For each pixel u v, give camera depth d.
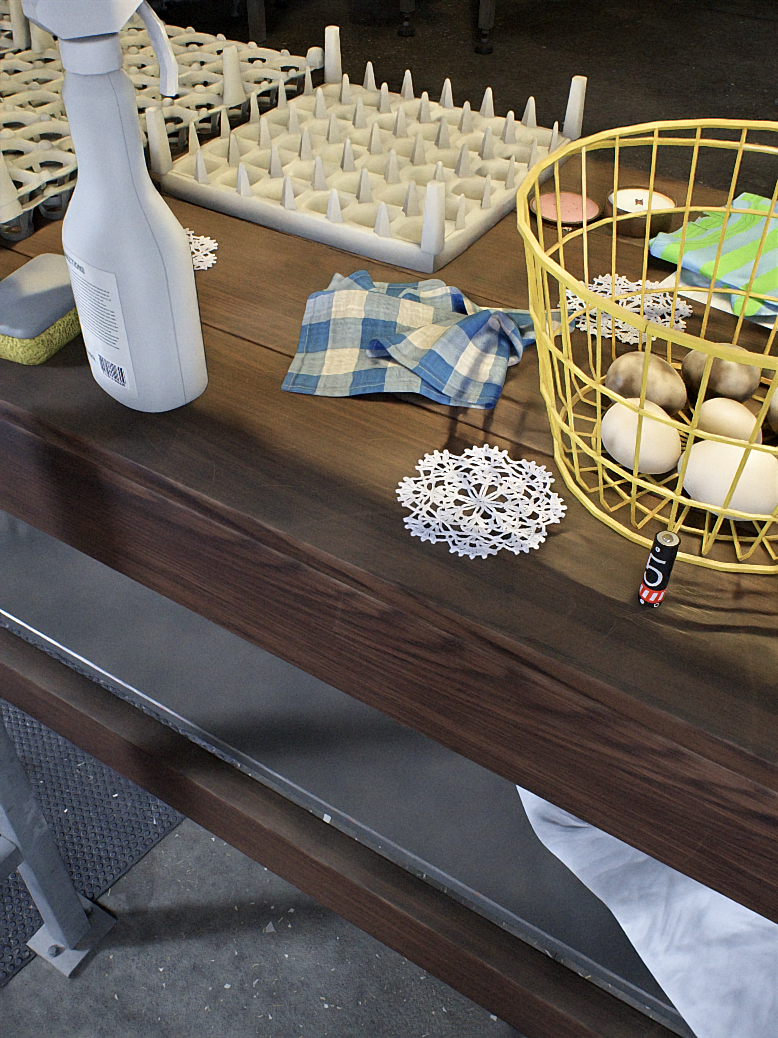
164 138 0.908
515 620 0.542
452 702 0.600
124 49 1.187
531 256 0.582
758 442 0.619
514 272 0.837
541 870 0.845
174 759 0.944
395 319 0.729
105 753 1.017
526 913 0.816
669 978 0.754
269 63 1.126
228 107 1.022
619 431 0.608
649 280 0.830
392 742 0.940
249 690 0.983
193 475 0.631
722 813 0.521
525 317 0.779
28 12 0.523
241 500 0.613
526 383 0.713
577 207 0.916
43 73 1.098
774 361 0.431
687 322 0.780
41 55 1.149
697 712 0.497
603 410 0.690
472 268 0.841
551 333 0.643
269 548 0.614
